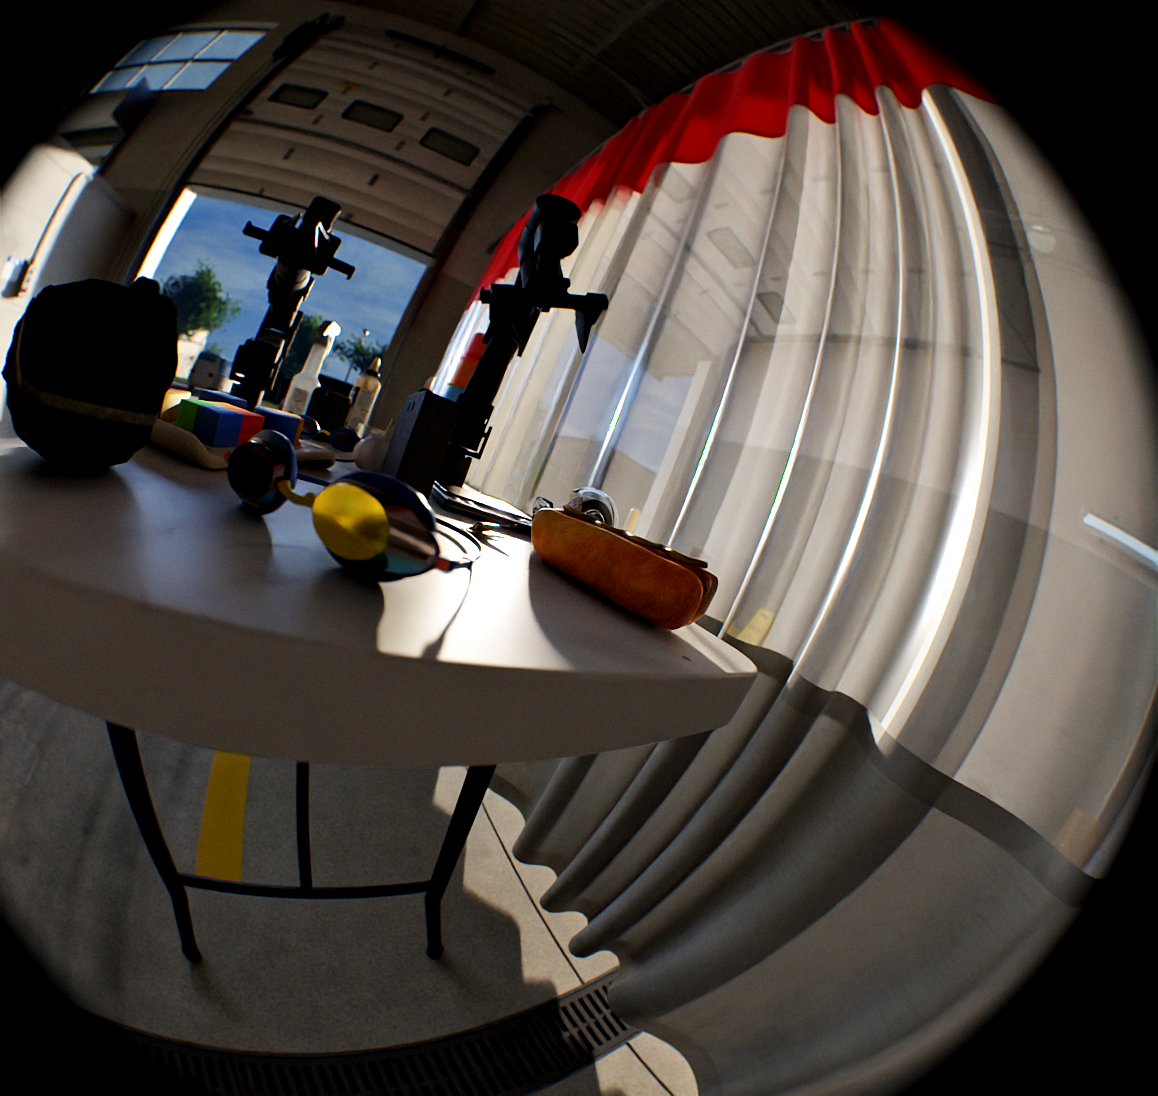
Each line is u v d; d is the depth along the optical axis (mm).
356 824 622
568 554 256
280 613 83
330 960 312
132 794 146
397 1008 274
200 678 65
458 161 2299
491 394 567
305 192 1862
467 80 1761
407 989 317
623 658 155
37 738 226
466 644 114
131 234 1126
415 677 95
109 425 72
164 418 177
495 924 509
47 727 266
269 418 244
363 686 88
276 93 1063
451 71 1654
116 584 52
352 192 2063
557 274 385
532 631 146
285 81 997
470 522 351
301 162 1676
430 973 363
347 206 2113
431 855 628
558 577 265
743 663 224
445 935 452
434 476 281
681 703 170
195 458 154
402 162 2073
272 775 622
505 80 1952
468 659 105
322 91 1278
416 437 263
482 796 323
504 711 114
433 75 1623
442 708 102
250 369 429
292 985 233
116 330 56
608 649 159
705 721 196
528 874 661
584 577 250
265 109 1125
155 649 57
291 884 415
